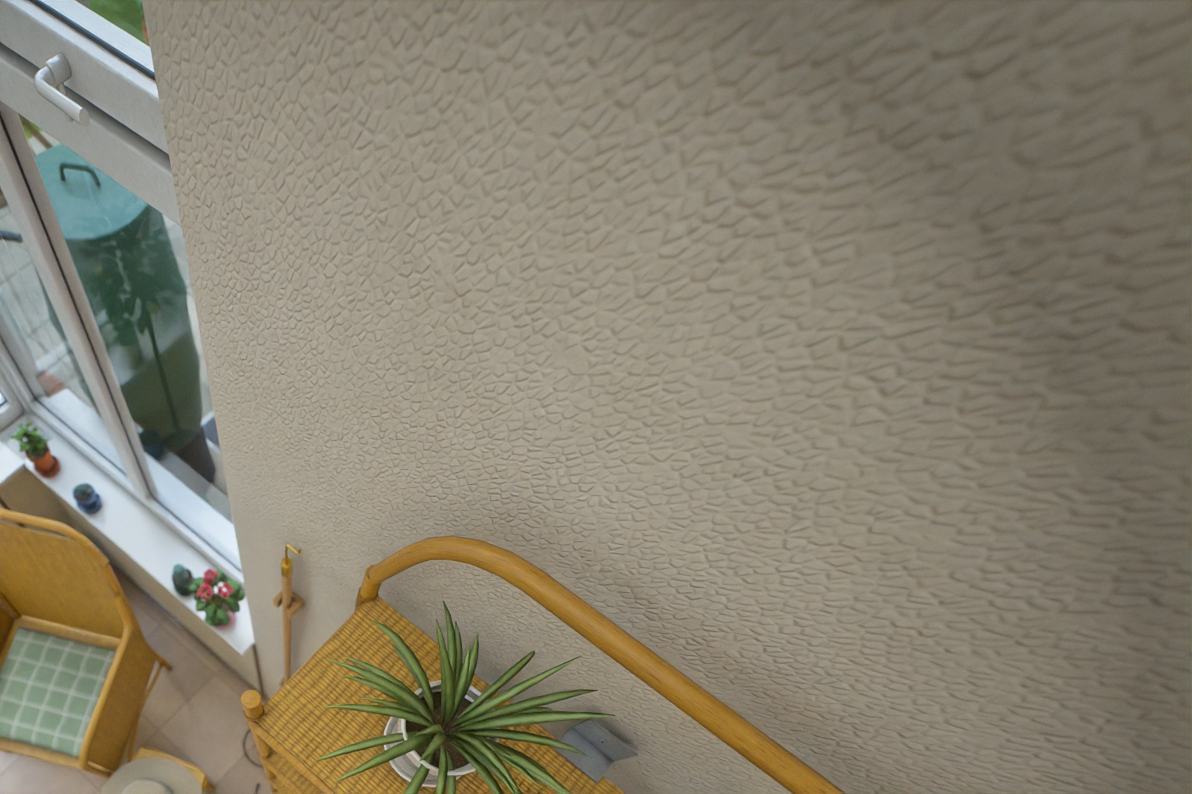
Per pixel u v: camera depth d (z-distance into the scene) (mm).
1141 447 242
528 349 402
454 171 350
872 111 226
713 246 291
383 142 366
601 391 388
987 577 314
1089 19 184
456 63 309
